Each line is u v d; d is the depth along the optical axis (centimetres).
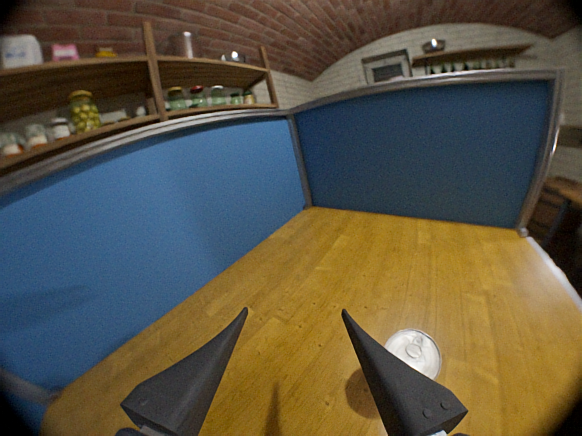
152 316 33.9
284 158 77.1
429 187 49.7
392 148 53.6
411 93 39.0
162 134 35.0
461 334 16.6
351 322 11.4
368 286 37.5
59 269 15.1
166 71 48.9
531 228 50.9
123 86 40.9
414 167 50.9
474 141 31.6
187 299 43.8
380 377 5.3
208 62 57.2
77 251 19.2
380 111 49.6
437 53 74.7
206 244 50.8
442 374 12.7
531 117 15.6
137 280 31.8
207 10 44.4
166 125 33.9
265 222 71.9
